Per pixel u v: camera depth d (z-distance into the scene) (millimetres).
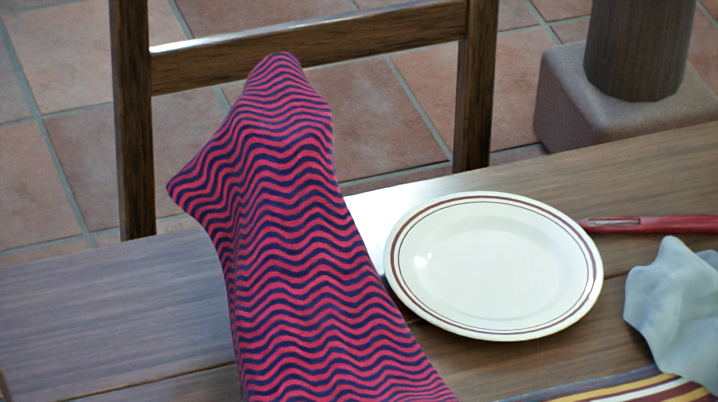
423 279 1791
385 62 3315
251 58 2141
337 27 2159
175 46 2107
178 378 1698
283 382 1585
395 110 3223
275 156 1623
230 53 2128
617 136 2978
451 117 3219
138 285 1778
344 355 1606
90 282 1778
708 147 1967
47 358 1706
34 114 3171
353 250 1631
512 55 3350
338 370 1600
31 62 3265
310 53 2164
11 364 1698
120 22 2053
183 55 2109
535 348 1748
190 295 1773
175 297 1770
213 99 3218
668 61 2971
